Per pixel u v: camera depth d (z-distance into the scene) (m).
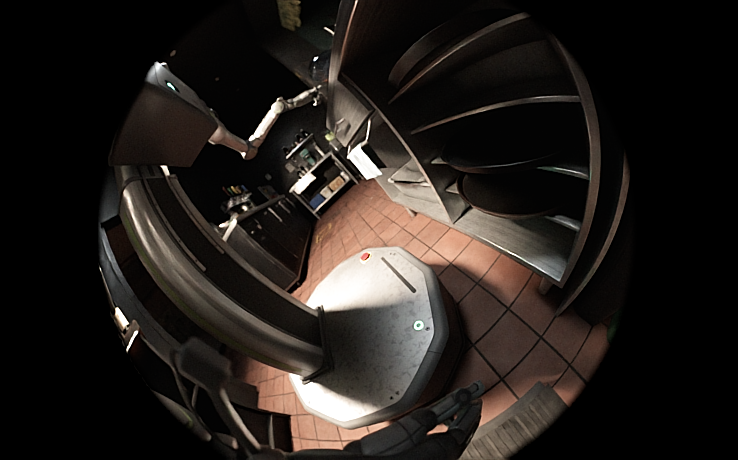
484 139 0.253
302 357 0.250
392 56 0.247
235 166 2.724
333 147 2.954
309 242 2.426
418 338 0.225
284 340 0.248
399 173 0.870
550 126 0.103
